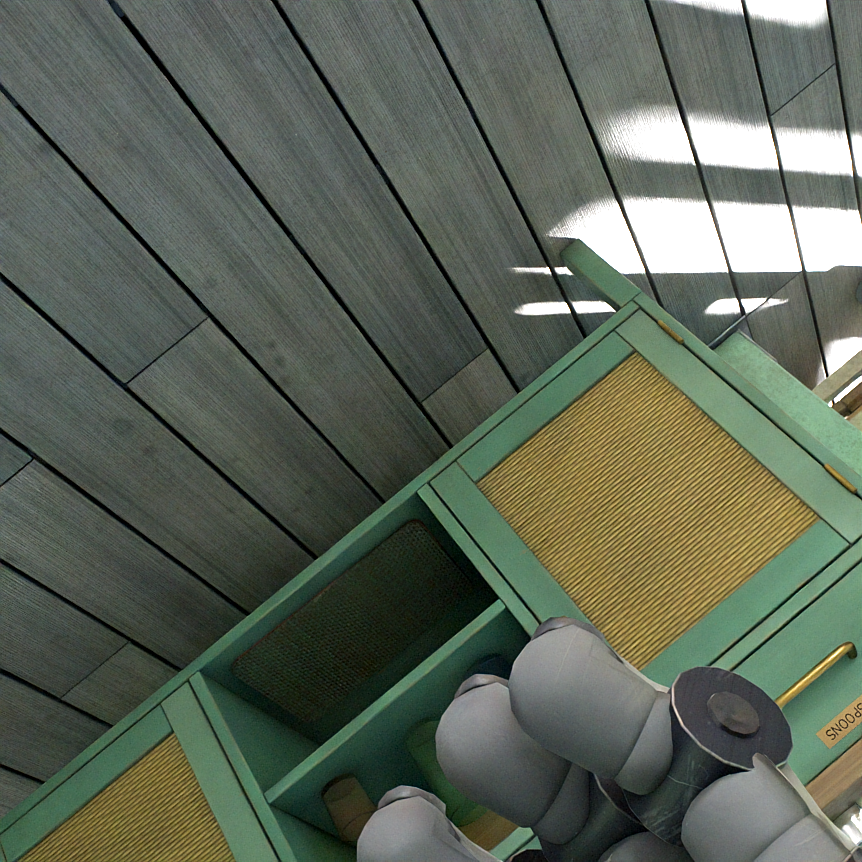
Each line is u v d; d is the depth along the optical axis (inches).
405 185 60.78
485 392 74.45
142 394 59.92
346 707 74.81
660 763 4.79
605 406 63.38
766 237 80.40
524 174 64.79
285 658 67.54
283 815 59.34
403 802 5.74
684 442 60.32
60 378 56.64
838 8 70.18
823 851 4.41
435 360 70.15
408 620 71.93
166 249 55.44
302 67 53.39
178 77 50.47
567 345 75.97
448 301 67.69
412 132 58.95
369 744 60.15
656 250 74.94
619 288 66.93
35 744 71.97
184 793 60.93
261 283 59.67
